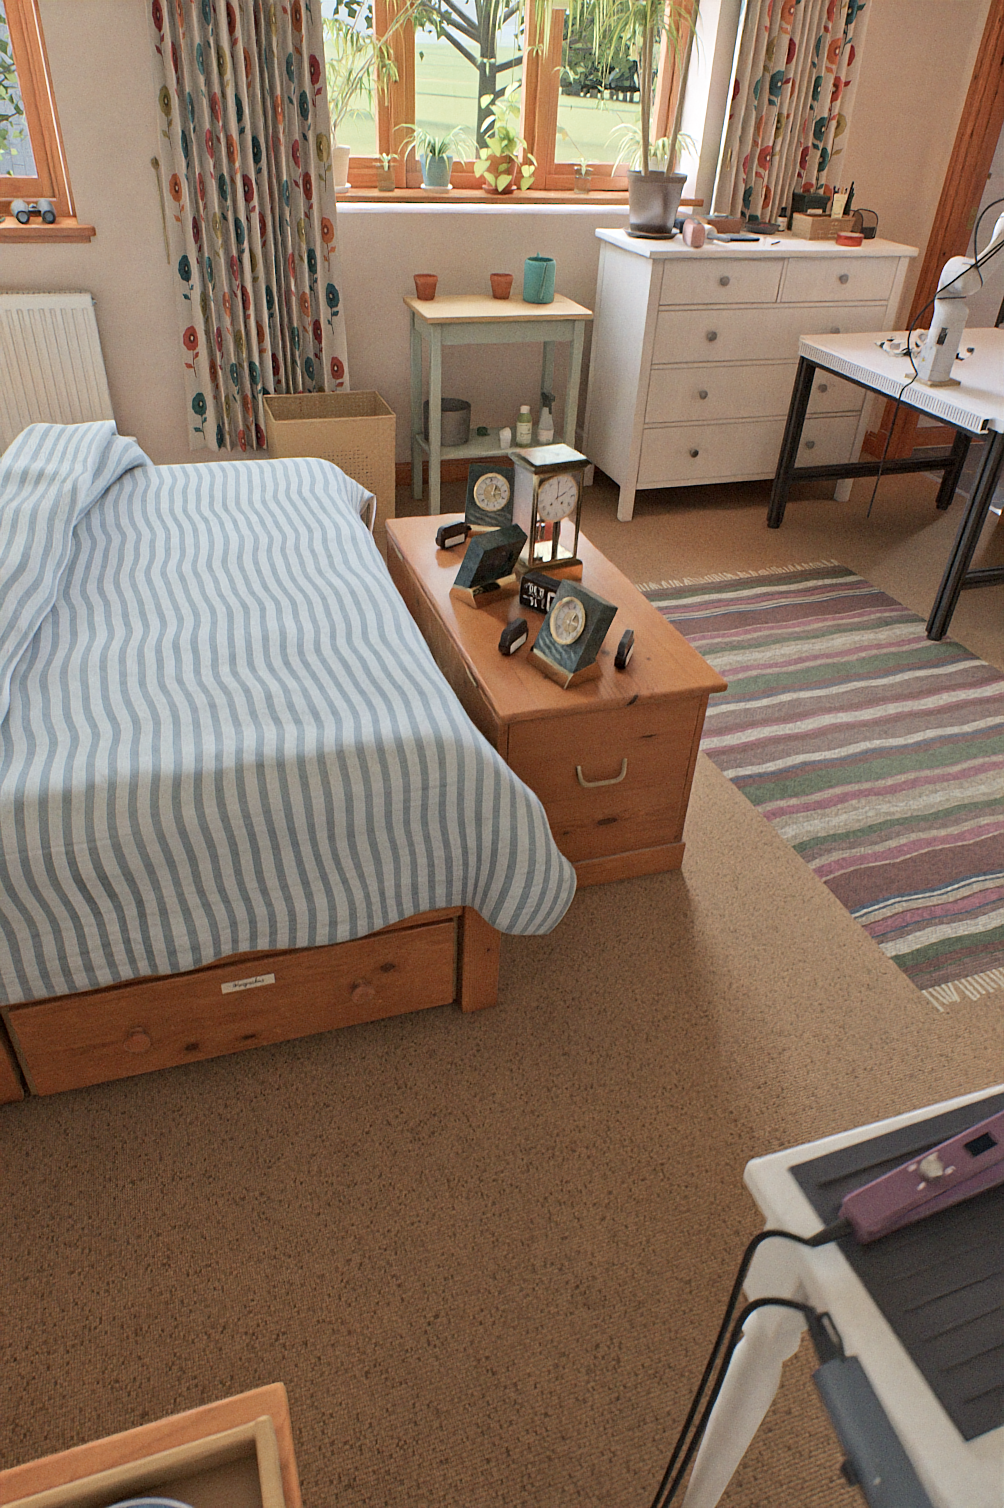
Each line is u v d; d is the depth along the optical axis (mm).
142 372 3527
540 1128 1656
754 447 3849
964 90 3862
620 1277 1459
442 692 1668
